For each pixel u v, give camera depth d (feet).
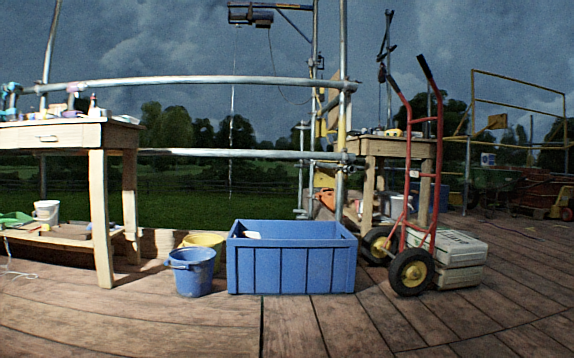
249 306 3.891
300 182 12.885
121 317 3.228
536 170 11.434
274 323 3.479
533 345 2.518
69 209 44.972
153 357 2.556
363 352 2.868
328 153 5.538
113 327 2.948
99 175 3.771
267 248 4.193
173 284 4.384
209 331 3.186
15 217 4.598
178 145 162.081
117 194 65.922
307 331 3.315
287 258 4.230
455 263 4.197
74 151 5.078
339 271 4.315
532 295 3.754
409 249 4.122
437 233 5.012
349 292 4.318
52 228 4.132
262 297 13.416
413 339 3.051
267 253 4.199
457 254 4.183
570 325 2.693
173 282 4.450
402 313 3.701
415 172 4.748
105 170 3.860
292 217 49.476
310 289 4.300
